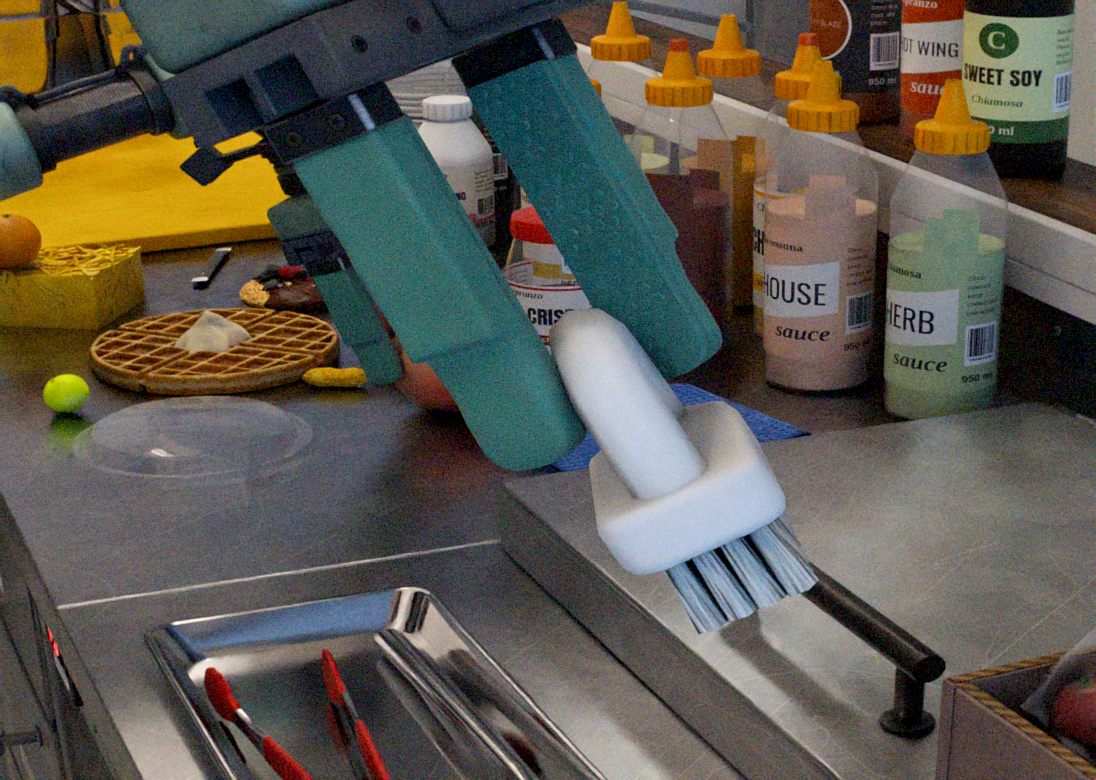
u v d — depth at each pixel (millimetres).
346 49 456
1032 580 1091
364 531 1289
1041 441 1285
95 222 1954
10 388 1557
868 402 1496
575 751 983
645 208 541
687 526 480
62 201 2036
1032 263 1426
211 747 991
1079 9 2948
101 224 1946
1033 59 1487
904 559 1120
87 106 1353
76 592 1208
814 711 959
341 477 1375
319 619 1145
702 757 1014
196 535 1286
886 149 1619
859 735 936
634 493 489
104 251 1756
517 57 534
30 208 2013
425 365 1447
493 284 486
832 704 965
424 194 478
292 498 1342
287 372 1550
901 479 1230
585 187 538
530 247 1679
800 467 1251
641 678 1090
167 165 2175
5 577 1662
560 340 501
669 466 483
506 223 1989
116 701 1077
